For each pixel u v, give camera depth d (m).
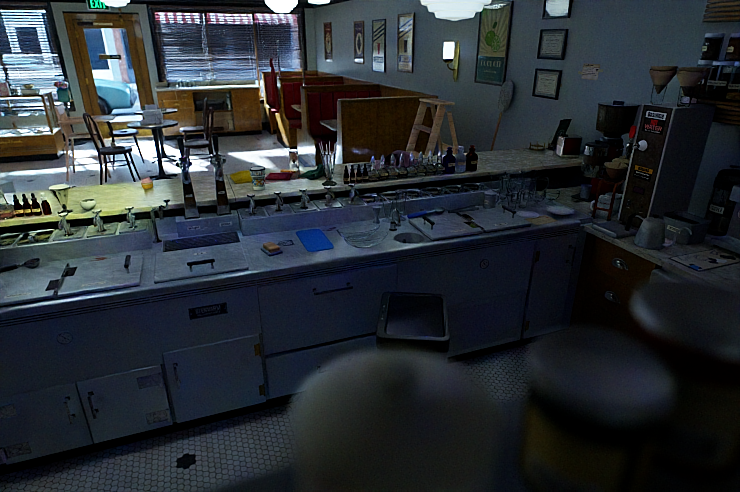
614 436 0.306
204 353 2.094
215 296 2.018
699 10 2.583
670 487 0.375
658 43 2.827
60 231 2.204
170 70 8.859
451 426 0.271
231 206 2.823
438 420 0.274
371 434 0.264
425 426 0.269
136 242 2.225
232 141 8.757
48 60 8.156
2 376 1.829
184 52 8.829
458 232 2.397
